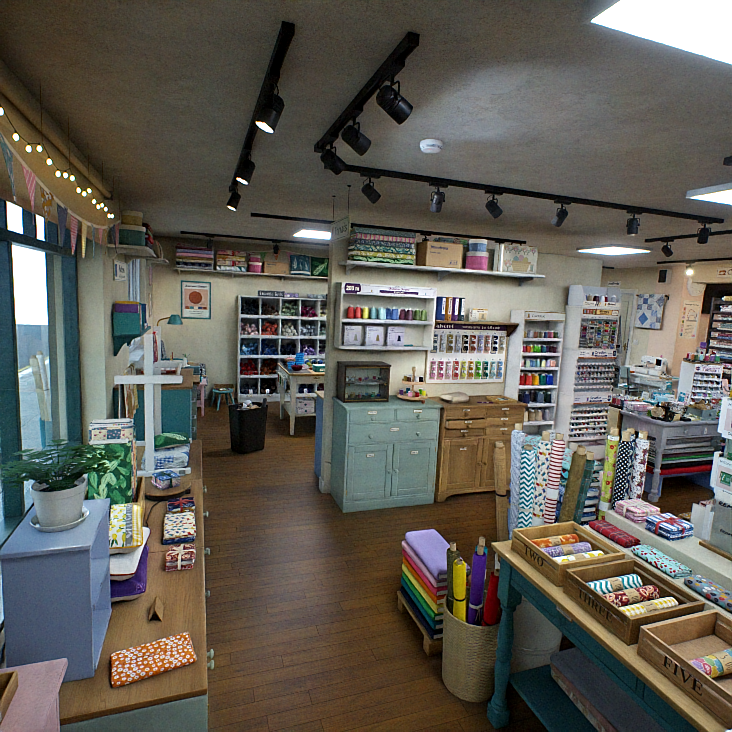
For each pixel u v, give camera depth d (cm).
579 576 166.9
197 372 565.2
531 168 269.8
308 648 243.1
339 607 276.3
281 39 140.0
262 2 127.7
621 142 220.6
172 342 757.8
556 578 170.3
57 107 212.3
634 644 142.9
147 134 243.8
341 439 400.7
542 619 221.3
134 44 153.4
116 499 226.4
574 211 384.3
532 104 183.8
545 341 489.6
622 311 985.1
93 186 307.2
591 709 182.7
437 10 127.3
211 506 396.5
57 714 114.9
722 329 568.6
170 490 274.9
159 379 301.1
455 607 213.2
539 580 173.8
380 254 393.9
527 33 136.0
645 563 178.4
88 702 139.6
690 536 188.5
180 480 289.8
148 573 203.7
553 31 134.3
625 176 276.3
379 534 363.8
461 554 341.0
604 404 491.0
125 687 145.5
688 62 147.3
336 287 409.1
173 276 744.7
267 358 809.5
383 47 147.5
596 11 117.9
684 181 280.6
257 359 793.6
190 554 210.2
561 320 467.0
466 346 453.5
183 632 169.9
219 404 750.3
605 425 492.3
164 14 135.6
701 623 145.1
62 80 183.6
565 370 484.3
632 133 208.7
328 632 255.3
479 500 435.7
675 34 126.1
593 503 253.1
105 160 299.3
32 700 104.2
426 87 173.8
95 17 138.9
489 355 468.4
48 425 439.2
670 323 793.9
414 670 232.2
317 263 800.8
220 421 653.7
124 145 265.1
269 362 799.1
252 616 264.9
